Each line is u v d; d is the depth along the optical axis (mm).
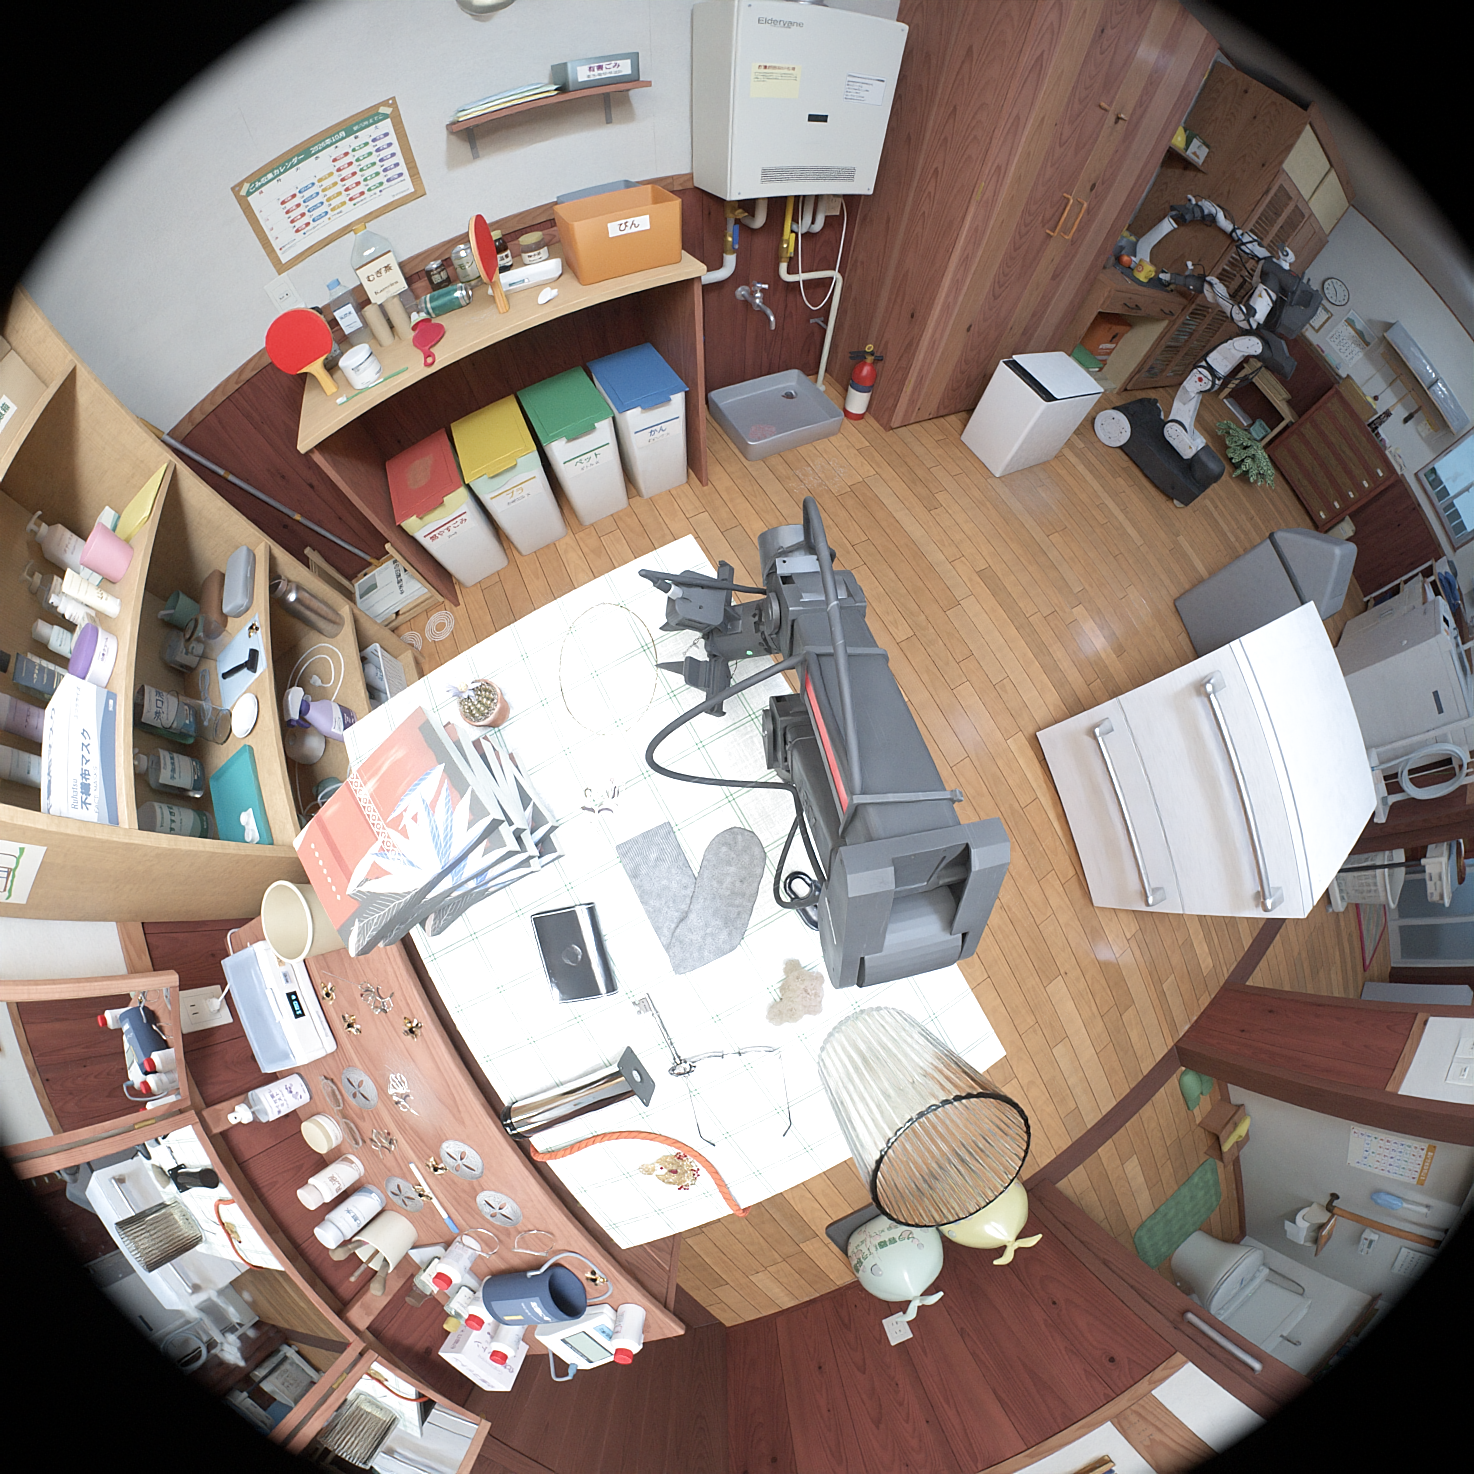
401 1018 521
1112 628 1612
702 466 1535
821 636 327
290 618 907
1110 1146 1117
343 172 341
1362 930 1318
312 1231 291
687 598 416
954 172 720
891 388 1584
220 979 461
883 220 1039
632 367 1233
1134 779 1018
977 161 642
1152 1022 1246
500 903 535
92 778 217
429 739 395
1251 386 2147
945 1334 612
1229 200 631
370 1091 478
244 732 581
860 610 349
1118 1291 464
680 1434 369
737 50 356
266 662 625
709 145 660
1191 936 1329
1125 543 1734
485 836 395
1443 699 730
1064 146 540
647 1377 555
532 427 1437
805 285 1355
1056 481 1785
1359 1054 489
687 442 1533
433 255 695
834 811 341
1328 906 1345
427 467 1116
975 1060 514
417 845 369
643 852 554
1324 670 683
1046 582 1636
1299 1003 866
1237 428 1872
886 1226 972
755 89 471
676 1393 536
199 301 343
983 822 225
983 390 1694
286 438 862
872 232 1111
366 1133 458
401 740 393
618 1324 362
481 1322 296
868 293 1340
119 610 305
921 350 1338
